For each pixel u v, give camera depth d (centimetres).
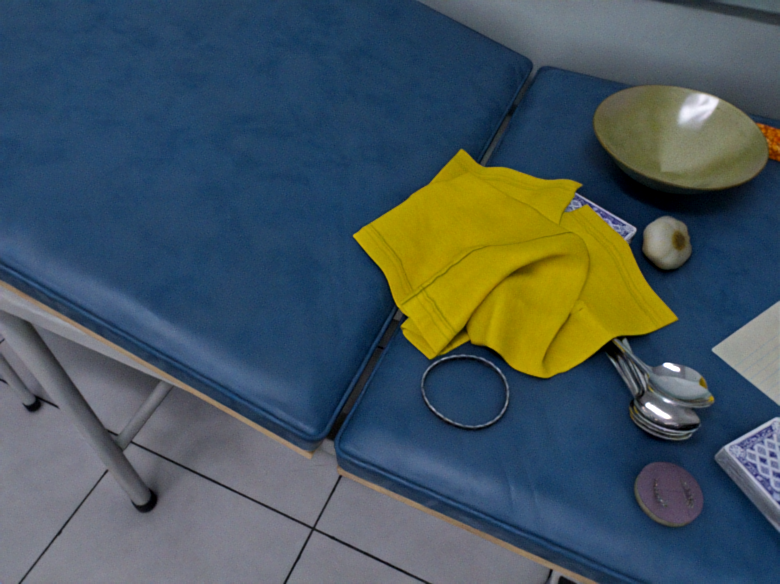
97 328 50.3
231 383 48.9
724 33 74.1
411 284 58.2
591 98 76.4
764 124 73.4
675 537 43.1
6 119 55.9
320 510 114.6
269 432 51.6
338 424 54.9
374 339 54.5
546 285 53.7
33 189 52.8
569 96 76.7
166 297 50.5
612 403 49.9
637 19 77.0
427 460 46.7
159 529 112.1
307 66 70.1
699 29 74.9
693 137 67.8
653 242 57.1
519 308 52.1
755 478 44.2
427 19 80.6
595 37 80.6
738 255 60.4
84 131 57.4
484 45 80.6
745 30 72.9
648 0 75.0
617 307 54.3
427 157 66.9
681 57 78.0
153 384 131.1
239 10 72.2
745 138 64.3
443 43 78.7
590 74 84.4
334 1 77.7
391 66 73.8
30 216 51.4
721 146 65.9
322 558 109.3
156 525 112.6
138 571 107.6
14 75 58.9
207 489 116.9
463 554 109.9
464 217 61.9
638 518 43.9
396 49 75.7
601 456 46.9
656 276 58.6
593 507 44.4
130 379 131.8
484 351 52.8
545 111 74.7
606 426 48.5
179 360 49.1
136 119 59.7
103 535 111.4
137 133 58.9
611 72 83.0
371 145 65.9
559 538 43.9
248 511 114.3
